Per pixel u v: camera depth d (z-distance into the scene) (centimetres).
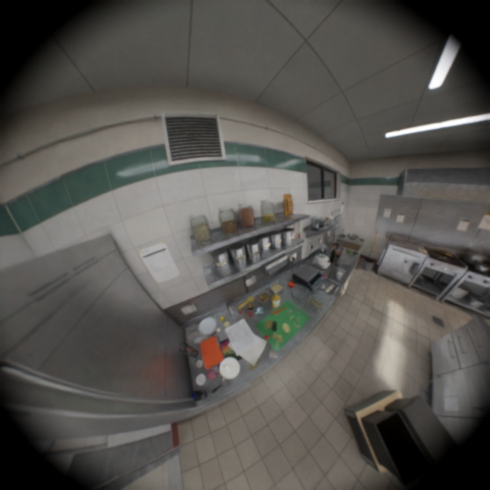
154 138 37.7
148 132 34.3
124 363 18.6
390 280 138.7
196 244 57.7
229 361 54.2
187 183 57.8
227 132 56.5
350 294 155.2
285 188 98.4
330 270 128.3
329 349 91.9
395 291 114.1
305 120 74.6
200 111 40.8
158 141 39.6
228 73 27.1
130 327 31.5
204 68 21.6
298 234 131.9
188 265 74.9
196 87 32.4
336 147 126.5
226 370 48.4
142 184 44.1
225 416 46.7
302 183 108.9
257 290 121.8
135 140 32.6
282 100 50.9
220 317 92.9
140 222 50.1
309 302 91.7
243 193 79.2
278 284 121.3
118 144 28.3
